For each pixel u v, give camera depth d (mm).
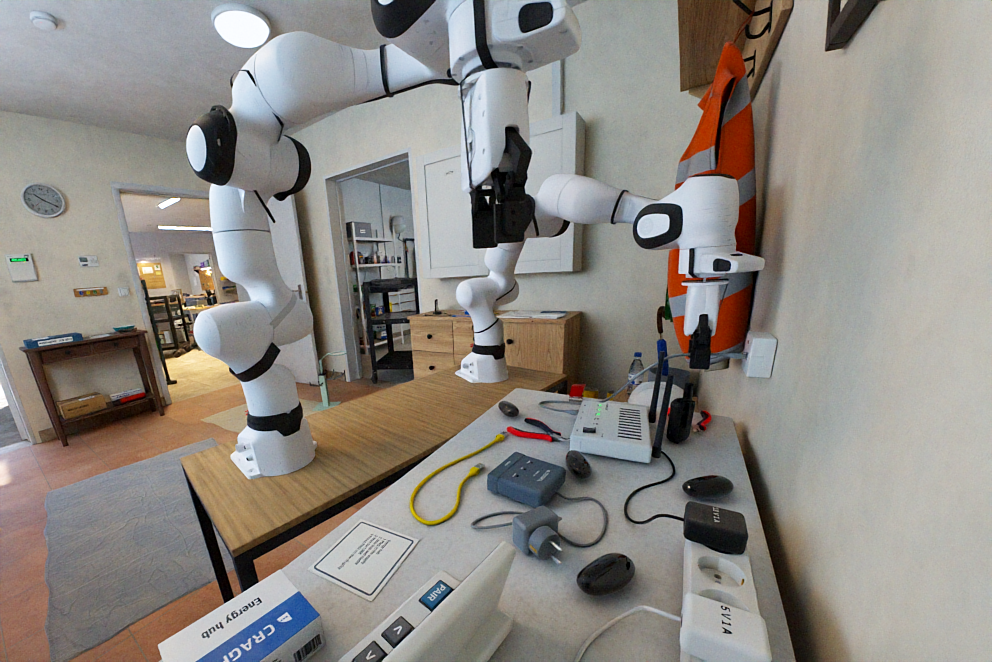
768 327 641
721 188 581
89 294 2881
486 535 469
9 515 1792
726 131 732
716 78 732
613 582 356
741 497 496
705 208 598
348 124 2981
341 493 704
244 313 693
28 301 2605
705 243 611
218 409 3254
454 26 341
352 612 371
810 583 341
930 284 220
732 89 695
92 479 2128
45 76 2056
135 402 3006
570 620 344
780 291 586
